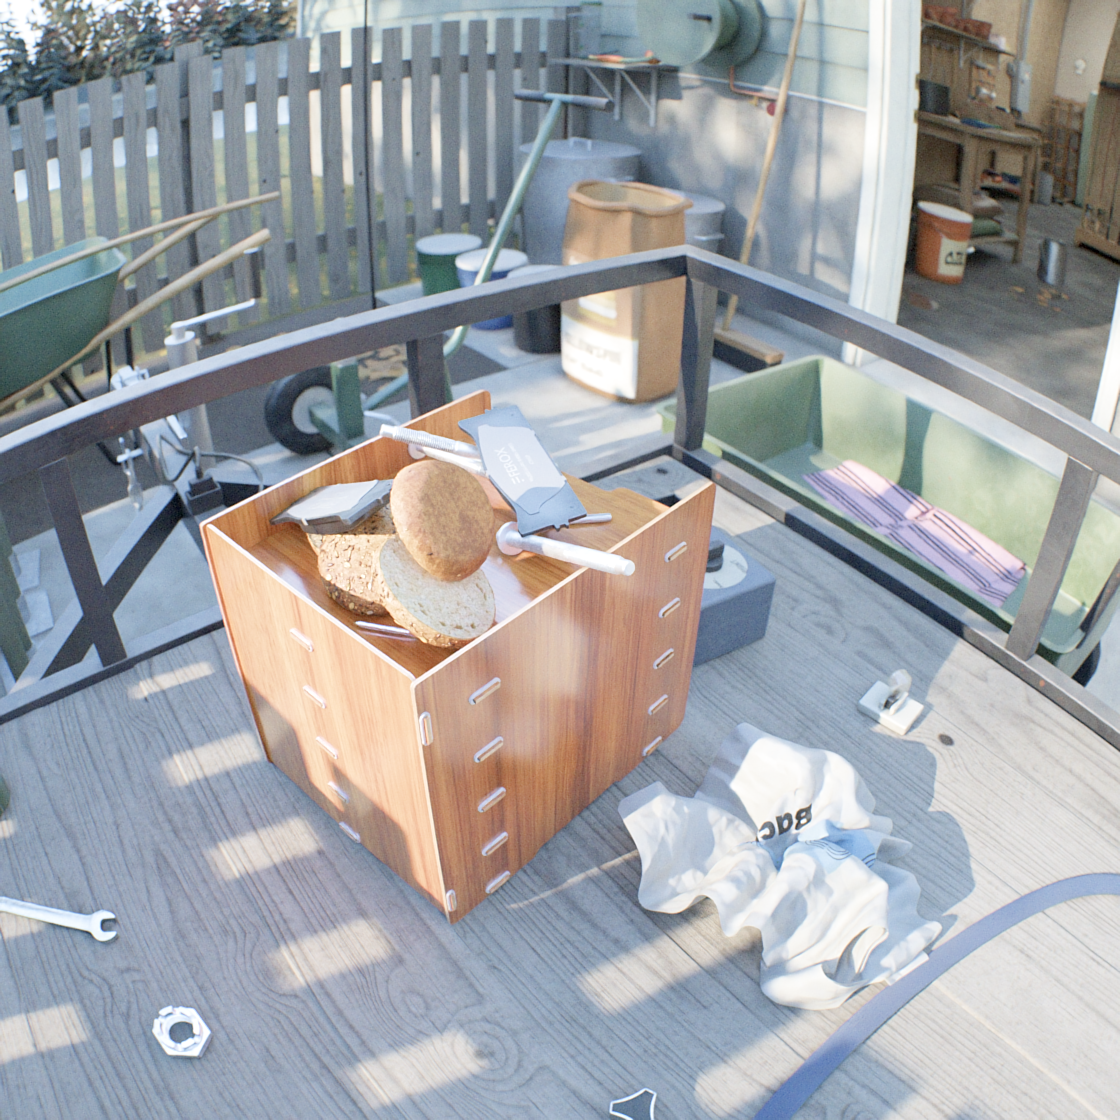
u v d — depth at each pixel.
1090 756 0.795
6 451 0.692
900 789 0.780
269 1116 0.504
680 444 1.284
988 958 0.610
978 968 0.604
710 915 0.679
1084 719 0.846
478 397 0.821
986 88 6.563
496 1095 0.540
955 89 4.208
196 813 0.747
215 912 0.660
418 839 0.622
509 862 0.694
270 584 0.594
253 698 0.743
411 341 0.956
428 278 3.180
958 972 0.604
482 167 3.311
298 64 2.589
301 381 2.175
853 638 0.964
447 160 3.199
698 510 0.691
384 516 0.633
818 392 1.752
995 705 0.869
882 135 2.388
